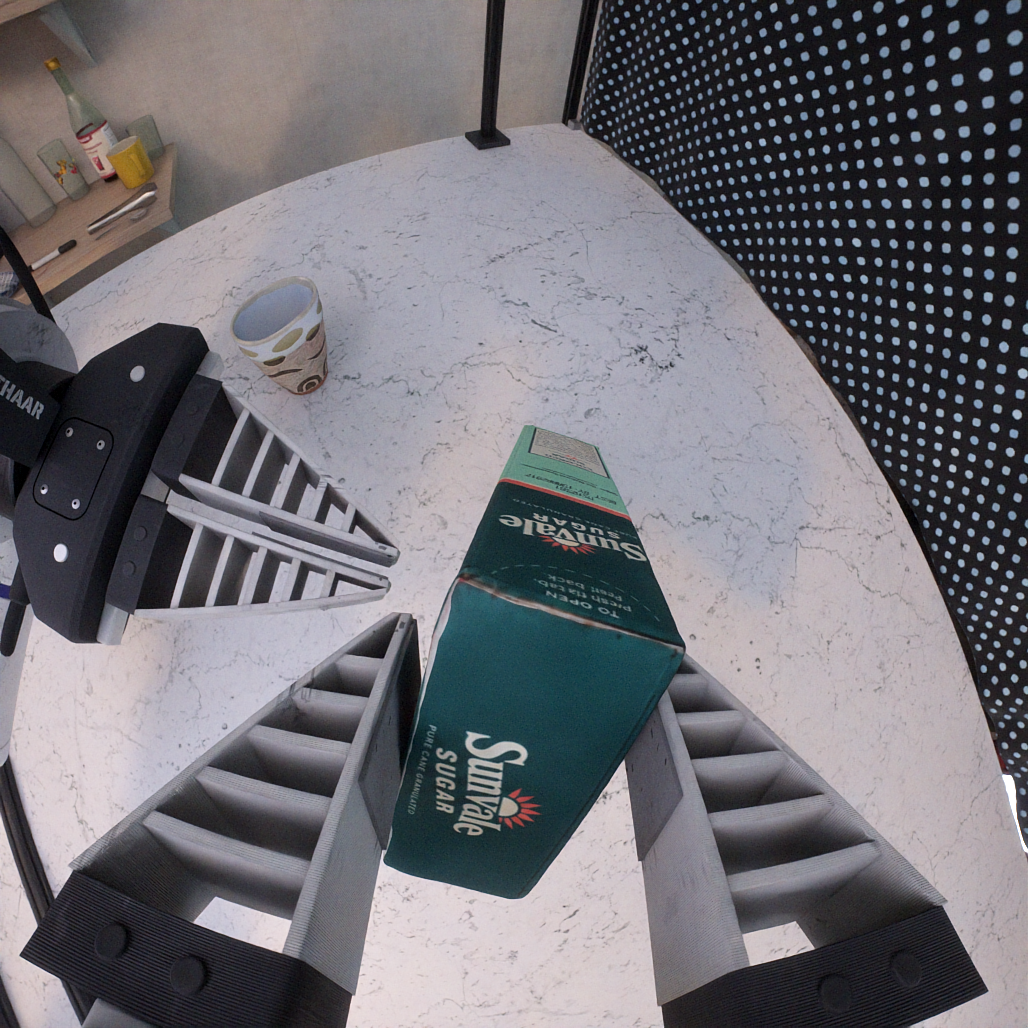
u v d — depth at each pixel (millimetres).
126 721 337
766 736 69
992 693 391
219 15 503
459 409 465
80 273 824
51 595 94
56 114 479
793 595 434
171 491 413
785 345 540
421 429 455
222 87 650
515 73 947
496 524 95
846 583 443
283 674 373
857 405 506
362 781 60
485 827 87
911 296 357
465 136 637
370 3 621
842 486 481
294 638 384
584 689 73
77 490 103
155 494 126
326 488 139
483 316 505
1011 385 288
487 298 514
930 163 259
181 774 52
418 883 326
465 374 478
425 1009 279
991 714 399
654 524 444
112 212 590
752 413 497
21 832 263
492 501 109
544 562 83
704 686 84
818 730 391
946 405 369
